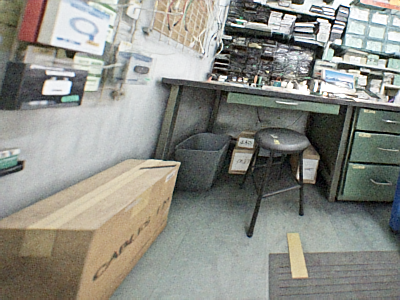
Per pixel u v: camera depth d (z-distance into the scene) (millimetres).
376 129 679
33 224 243
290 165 984
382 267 432
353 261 439
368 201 719
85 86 290
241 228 501
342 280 389
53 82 247
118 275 323
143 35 449
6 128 242
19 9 230
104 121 391
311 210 618
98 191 326
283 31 1054
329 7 1102
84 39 261
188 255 404
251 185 731
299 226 536
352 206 671
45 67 235
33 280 239
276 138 592
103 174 382
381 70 1145
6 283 235
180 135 787
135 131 496
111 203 300
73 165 344
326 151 879
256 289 352
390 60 1113
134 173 400
